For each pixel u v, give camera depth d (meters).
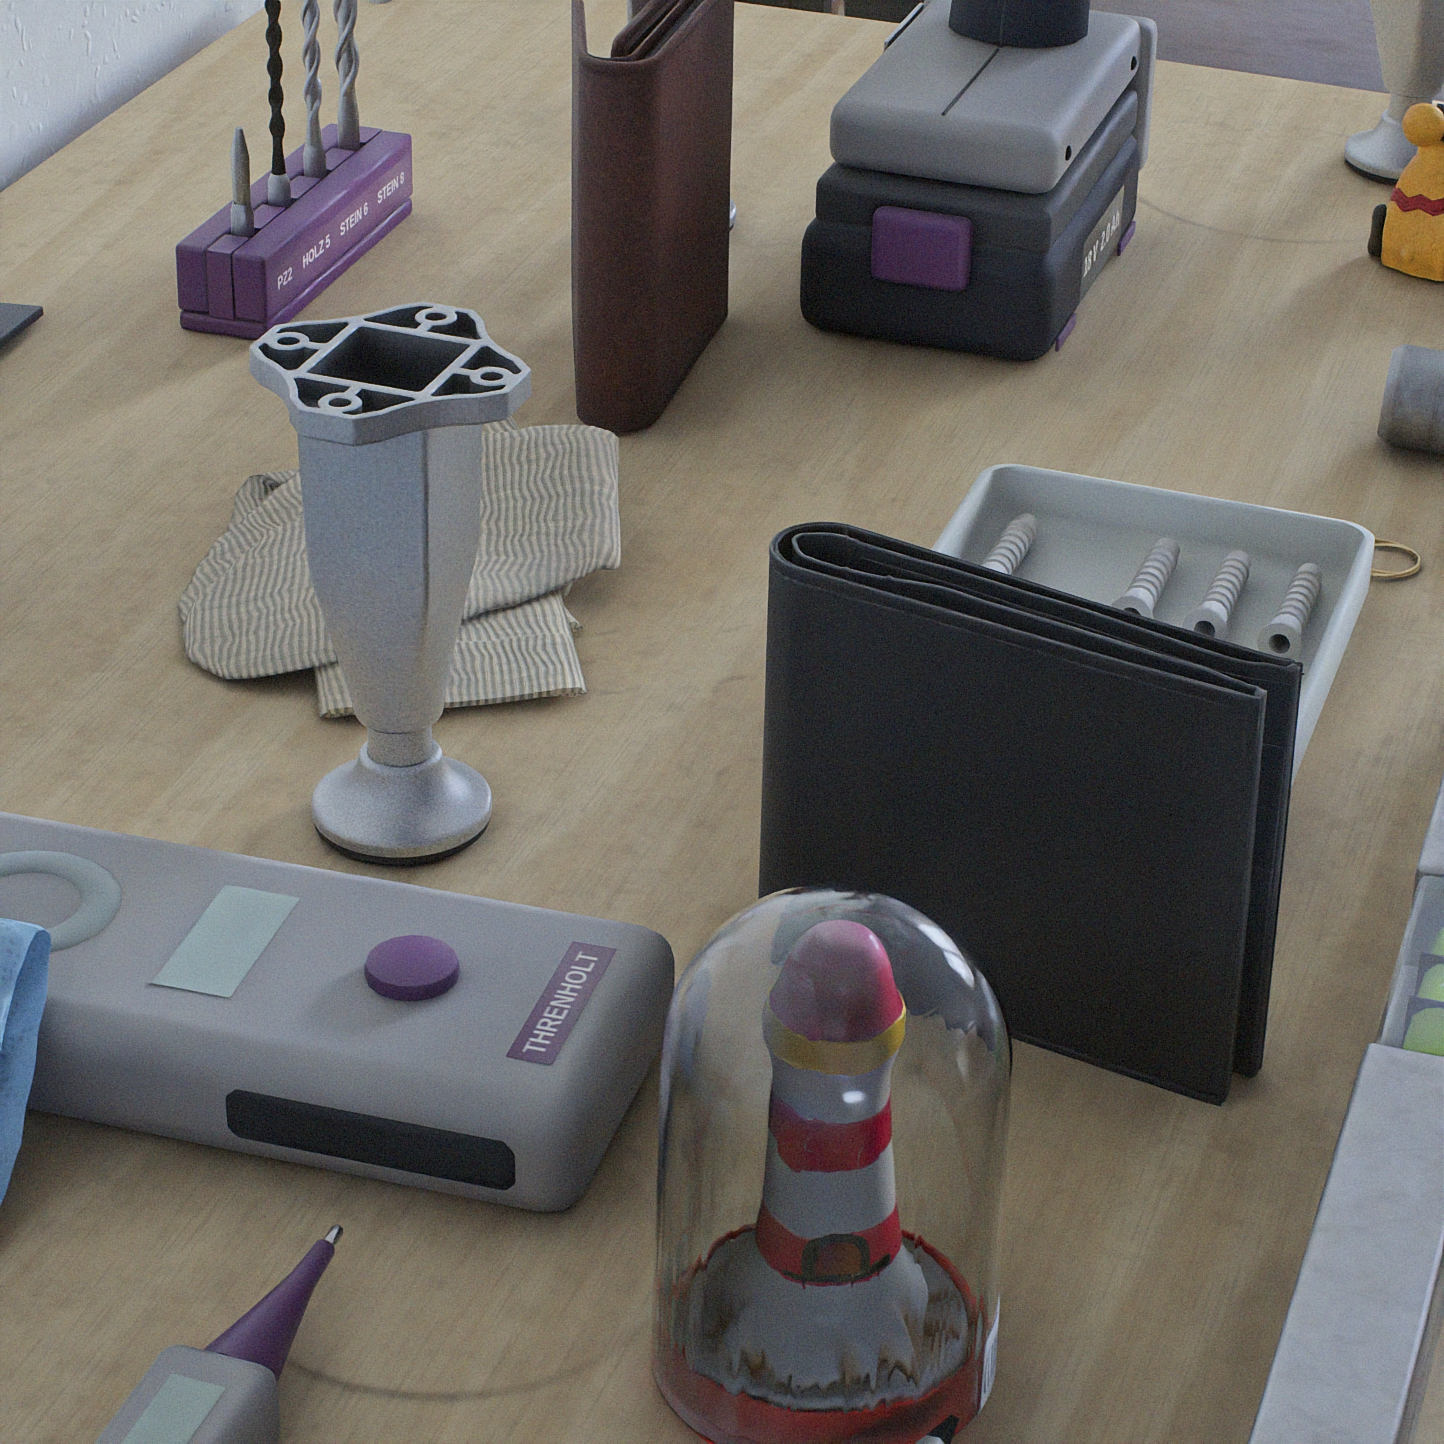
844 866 0.700
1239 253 1.050
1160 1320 0.626
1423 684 0.827
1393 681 0.827
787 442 0.929
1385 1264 0.561
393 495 0.704
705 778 0.781
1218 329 1.001
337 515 0.711
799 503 0.898
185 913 0.682
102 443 0.919
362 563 0.715
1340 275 1.038
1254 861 0.665
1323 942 0.731
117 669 0.817
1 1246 0.634
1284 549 0.865
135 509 0.887
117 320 0.988
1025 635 0.654
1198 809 0.652
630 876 0.746
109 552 0.867
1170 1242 0.645
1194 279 1.032
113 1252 0.634
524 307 1.001
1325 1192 0.577
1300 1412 0.529
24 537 0.873
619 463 0.879
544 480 0.861
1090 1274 0.636
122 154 1.098
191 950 0.671
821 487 0.907
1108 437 0.937
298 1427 0.595
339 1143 0.645
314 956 0.671
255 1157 0.660
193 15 1.229
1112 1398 0.607
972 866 0.684
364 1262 0.634
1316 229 1.069
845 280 0.975
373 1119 0.641
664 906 0.737
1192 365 0.979
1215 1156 0.667
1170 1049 0.680
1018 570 0.864
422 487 0.701
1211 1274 0.637
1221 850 0.654
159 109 1.133
